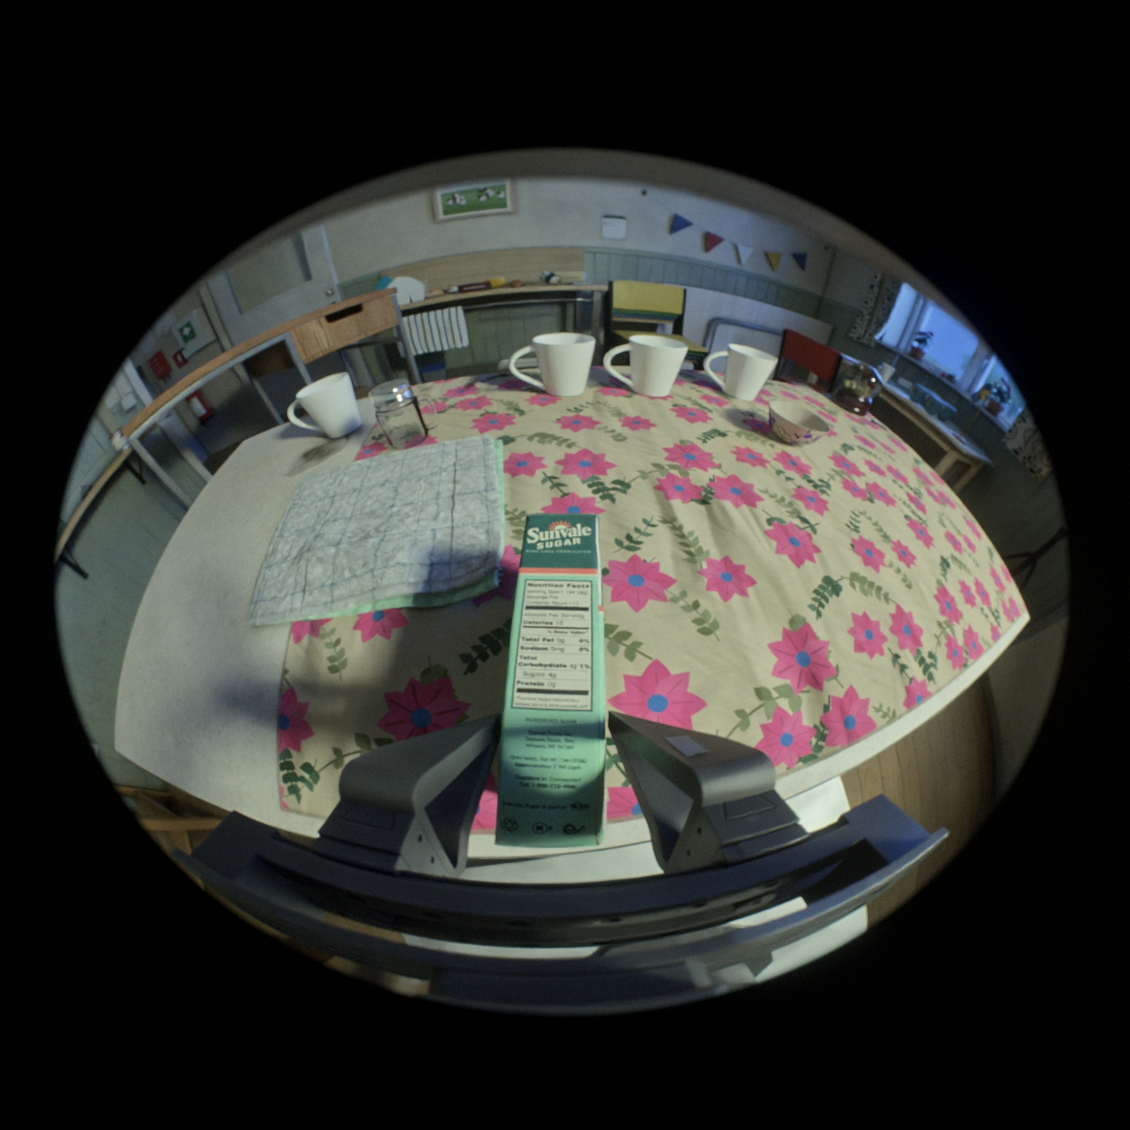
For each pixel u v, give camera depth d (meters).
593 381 0.471
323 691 0.199
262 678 0.201
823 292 1.194
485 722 0.110
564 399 0.427
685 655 0.216
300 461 0.377
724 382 0.449
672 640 0.222
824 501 0.309
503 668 0.213
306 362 0.638
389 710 0.194
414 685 0.205
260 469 0.382
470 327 1.633
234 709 0.182
